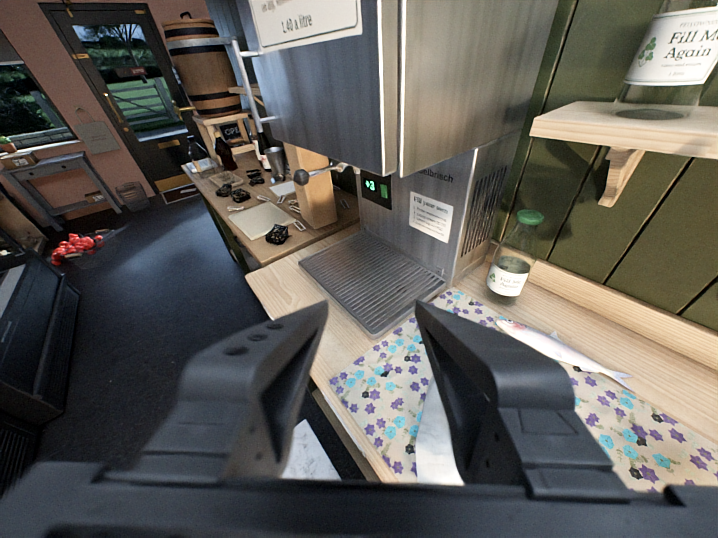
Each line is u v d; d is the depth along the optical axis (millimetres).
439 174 572
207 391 68
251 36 486
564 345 531
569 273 625
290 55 415
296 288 768
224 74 1558
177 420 64
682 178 433
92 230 3232
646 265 519
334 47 332
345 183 1267
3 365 1244
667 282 505
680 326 503
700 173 416
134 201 3531
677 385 477
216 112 1635
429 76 337
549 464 55
